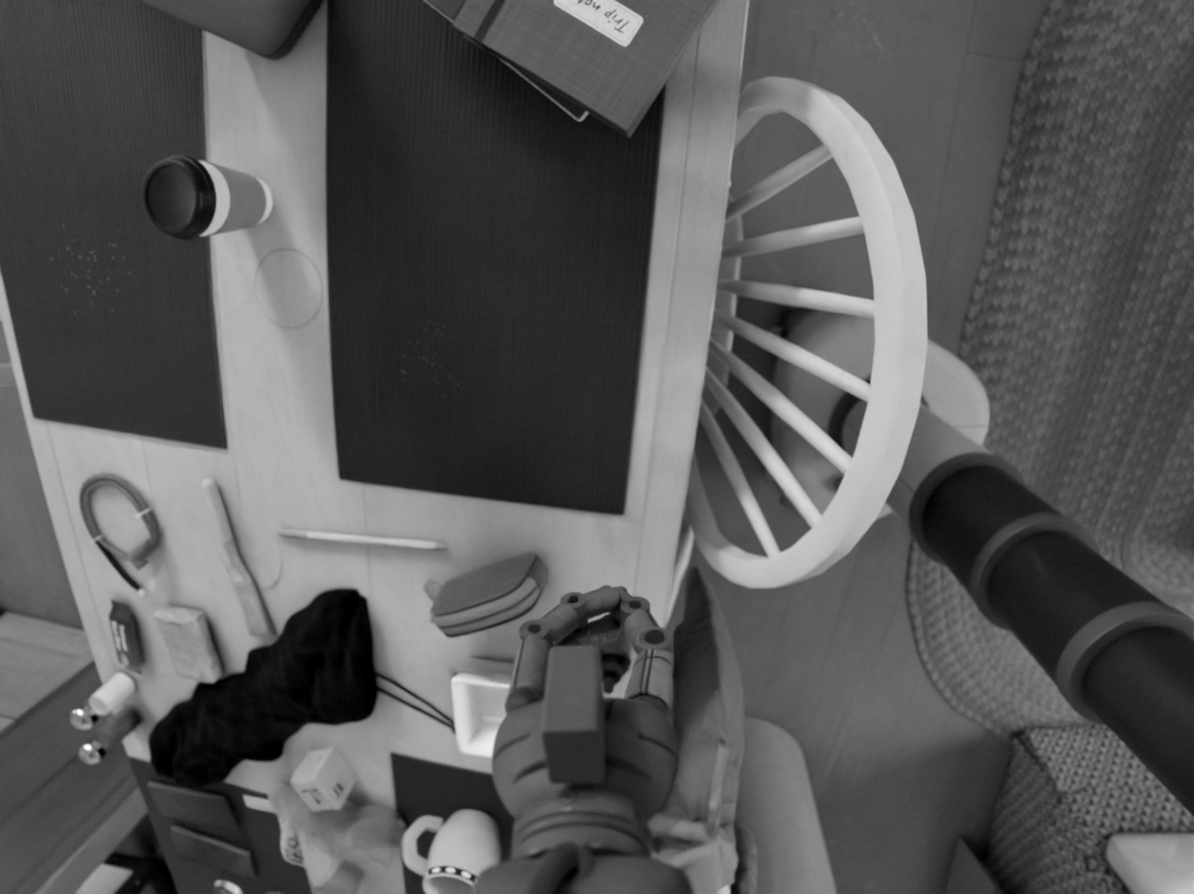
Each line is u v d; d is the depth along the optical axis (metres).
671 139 0.451
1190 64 0.936
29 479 1.612
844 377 0.417
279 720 0.699
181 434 0.594
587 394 0.526
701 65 0.429
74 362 0.584
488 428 0.548
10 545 1.720
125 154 0.501
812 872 1.139
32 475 1.605
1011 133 1.020
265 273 0.526
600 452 0.542
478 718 0.642
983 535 0.549
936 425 0.764
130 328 0.561
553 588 0.599
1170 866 1.071
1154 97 0.961
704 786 0.618
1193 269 1.045
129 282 0.544
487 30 0.379
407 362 0.536
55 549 1.694
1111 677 0.375
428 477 0.572
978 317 1.141
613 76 0.380
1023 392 1.177
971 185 1.066
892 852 1.684
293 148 0.485
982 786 1.556
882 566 1.358
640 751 0.157
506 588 0.523
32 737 1.418
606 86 0.383
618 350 0.510
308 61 0.459
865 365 0.960
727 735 0.641
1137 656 0.367
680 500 0.551
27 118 0.499
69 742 1.538
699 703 0.706
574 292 0.498
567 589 0.597
